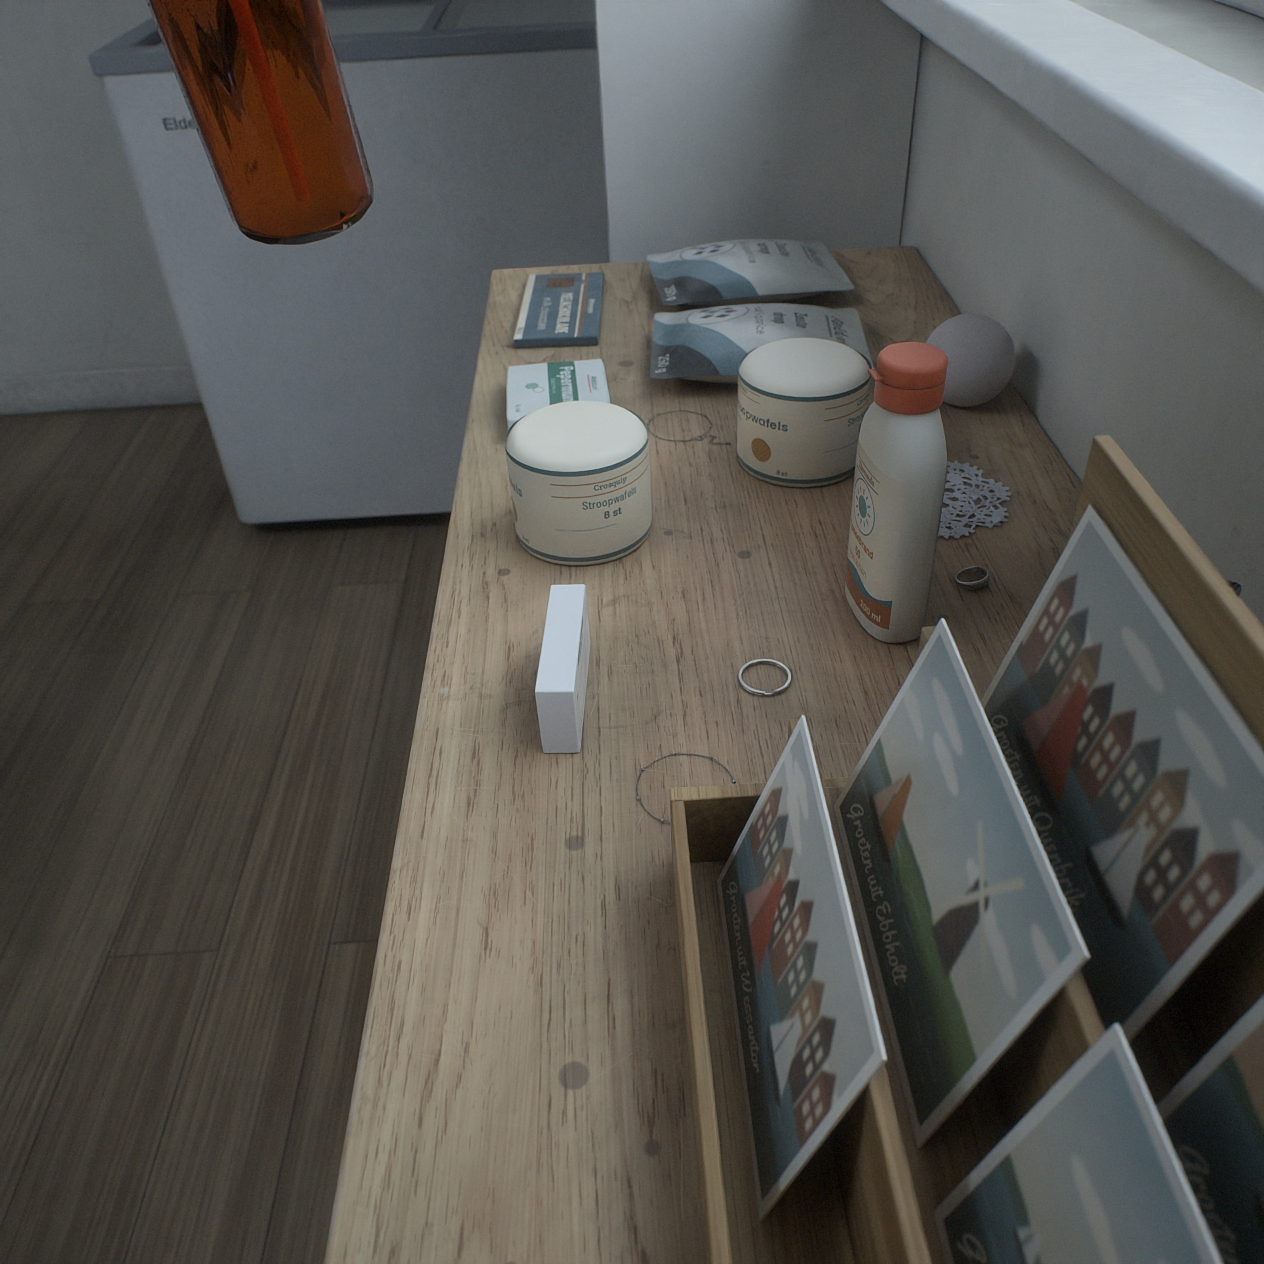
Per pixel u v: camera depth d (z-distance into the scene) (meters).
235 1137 1.196
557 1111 0.424
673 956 0.477
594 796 0.553
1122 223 0.691
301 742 1.685
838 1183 0.391
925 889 0.382
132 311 2.494
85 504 2.279
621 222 1.185
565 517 0.689
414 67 1.636
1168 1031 0.334
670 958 0.476
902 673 0.617
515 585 0.700
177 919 1.431
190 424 2.546
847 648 0.636
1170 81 0.510
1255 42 0.566
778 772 0.450
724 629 0.655
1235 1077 0.277
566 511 0.686
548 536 0.702
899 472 0.570
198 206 1.745
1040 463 0.791
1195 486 0.622
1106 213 0.712
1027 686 0.403
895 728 0.428
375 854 1.503
